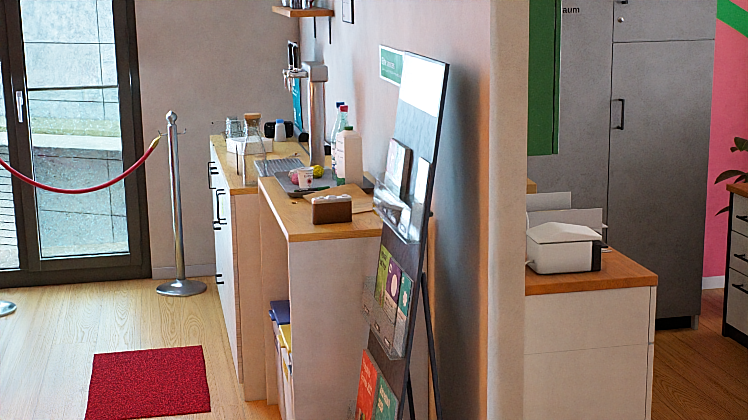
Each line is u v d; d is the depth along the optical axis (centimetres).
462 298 302.4
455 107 297.8
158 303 576.9
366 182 399.5
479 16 270.9
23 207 598.8
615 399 303.5
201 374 473.3
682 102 492.5
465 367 303.7
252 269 432.8
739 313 496.2
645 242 503.8
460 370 309.2
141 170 610.0
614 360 300.8
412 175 295.4
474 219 286.1
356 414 333.7
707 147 499.9
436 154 276.4
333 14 489.1
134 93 600.1
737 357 484.4
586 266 300.5
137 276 622.4
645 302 298.9
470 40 279.9
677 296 513.3
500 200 273.0
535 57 284.6
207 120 608.0
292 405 379.3
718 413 424.6
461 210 298.0
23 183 596.0
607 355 300.0
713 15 486.5
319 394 342.0
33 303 580.5
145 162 606.0
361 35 426.2
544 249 297.2
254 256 431.8
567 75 478.5
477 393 293.2
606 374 301.2
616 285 295.4
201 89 603.7
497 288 278.0
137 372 476.9
